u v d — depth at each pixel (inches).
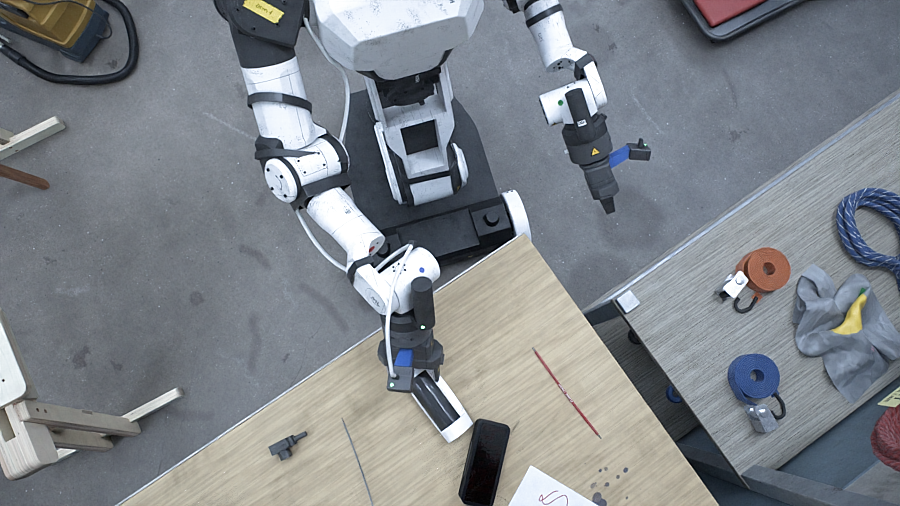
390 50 42.15
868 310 55.83
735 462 54.78
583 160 51.98
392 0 38.75
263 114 42.07
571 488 50.05
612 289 82.83
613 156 52.90
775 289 55.84
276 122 42.17
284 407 51.26
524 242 53.50
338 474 50.34
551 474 50.25
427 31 41.01
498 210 81.86
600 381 51.48
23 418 64.90
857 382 55.55
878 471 45.41
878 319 56.75
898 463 37.77
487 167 84.62
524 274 53.03
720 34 91.09
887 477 43.99
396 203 83.84
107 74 93.08
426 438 50.78
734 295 55.37
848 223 56.58
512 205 82.65
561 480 50.16
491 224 80.83
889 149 59.60
